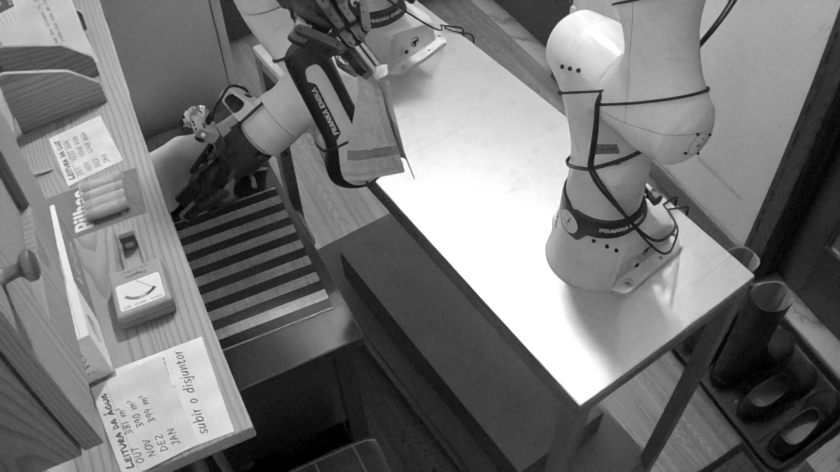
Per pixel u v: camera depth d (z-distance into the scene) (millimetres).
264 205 1278
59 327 438
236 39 3013
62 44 924
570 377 1014
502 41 2965
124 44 1266
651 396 1920
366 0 888
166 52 1322
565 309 1089
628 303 1094
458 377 1688
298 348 1091
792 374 1876
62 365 406
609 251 1053
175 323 711
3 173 456
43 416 385
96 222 799
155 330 705
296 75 1001
